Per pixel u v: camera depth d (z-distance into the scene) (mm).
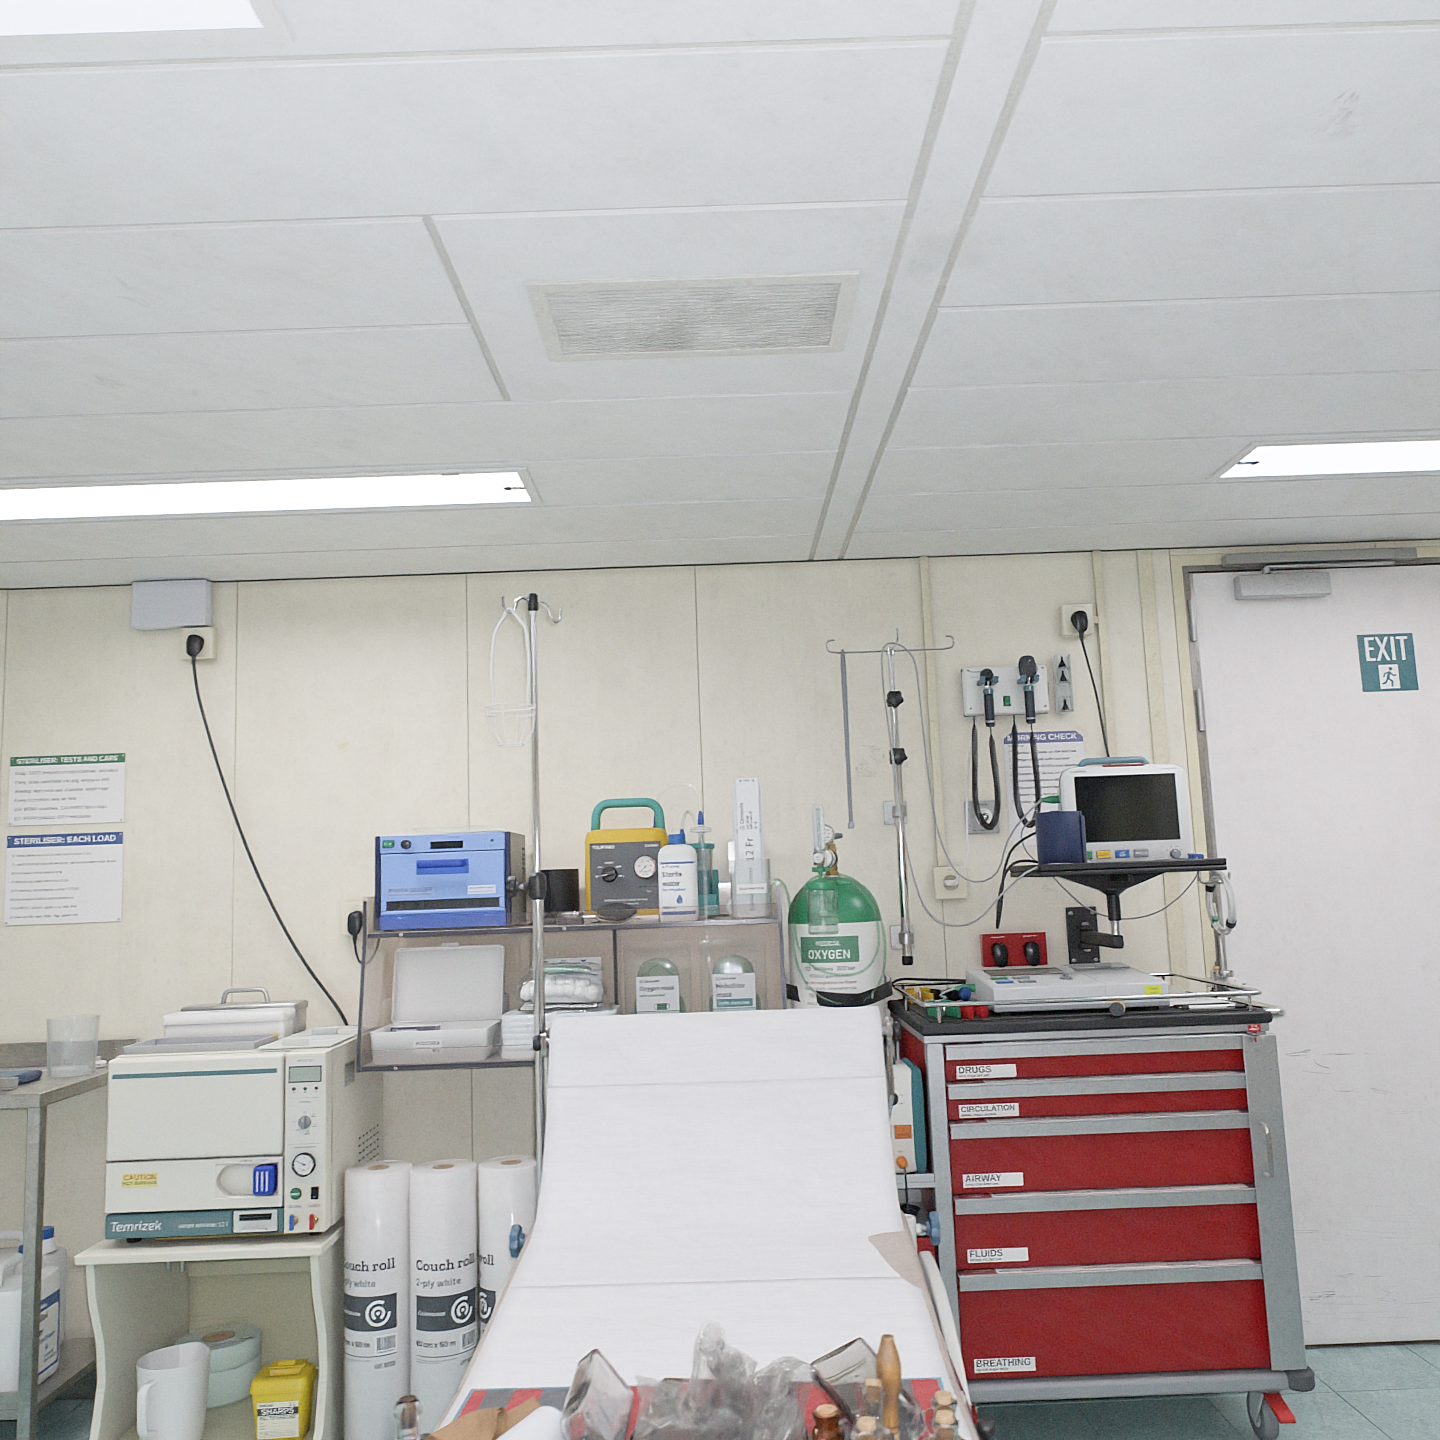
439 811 3193
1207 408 2284
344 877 3170
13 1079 2739
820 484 2644
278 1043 2737
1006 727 3228
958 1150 2570
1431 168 1511
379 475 2468
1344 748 3227
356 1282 2625
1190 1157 2570
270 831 3185
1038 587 3277
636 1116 2152
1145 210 1584
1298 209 1595
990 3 1194
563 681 3239
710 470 2526
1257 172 1505
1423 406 2315
